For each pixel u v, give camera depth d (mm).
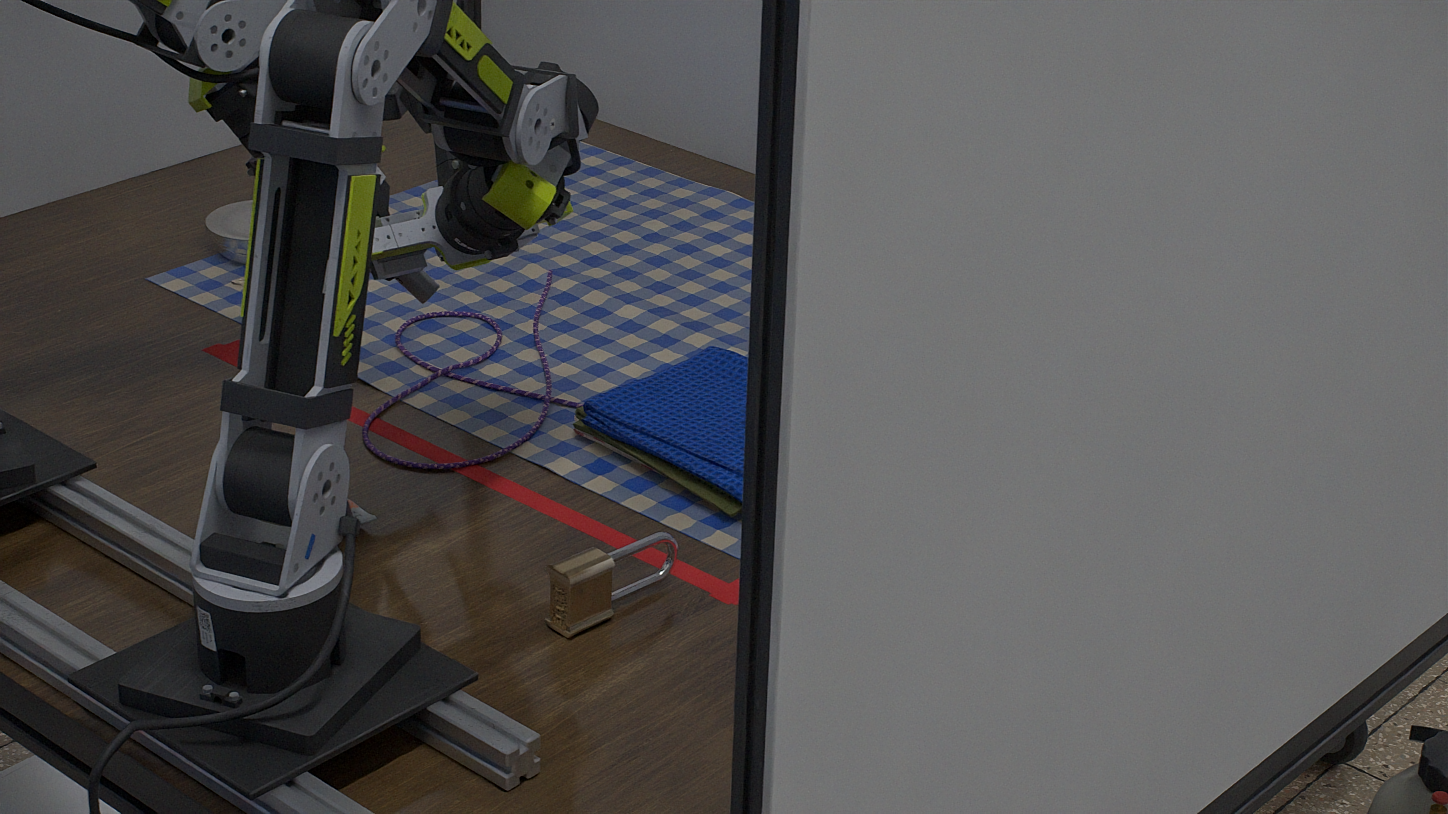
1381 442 1569
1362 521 1588
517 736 1540
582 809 1523
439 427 1979
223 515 1542
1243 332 1365
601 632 1708
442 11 1540
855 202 1041
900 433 1128
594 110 1811
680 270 2277
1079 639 1336
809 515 1093
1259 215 1333
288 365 1549
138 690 1534
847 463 1103
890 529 1149
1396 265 1495
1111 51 1160
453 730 1553
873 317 1080
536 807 1523
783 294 1036
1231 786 1582
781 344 1046
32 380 2032
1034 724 1328
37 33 2305
